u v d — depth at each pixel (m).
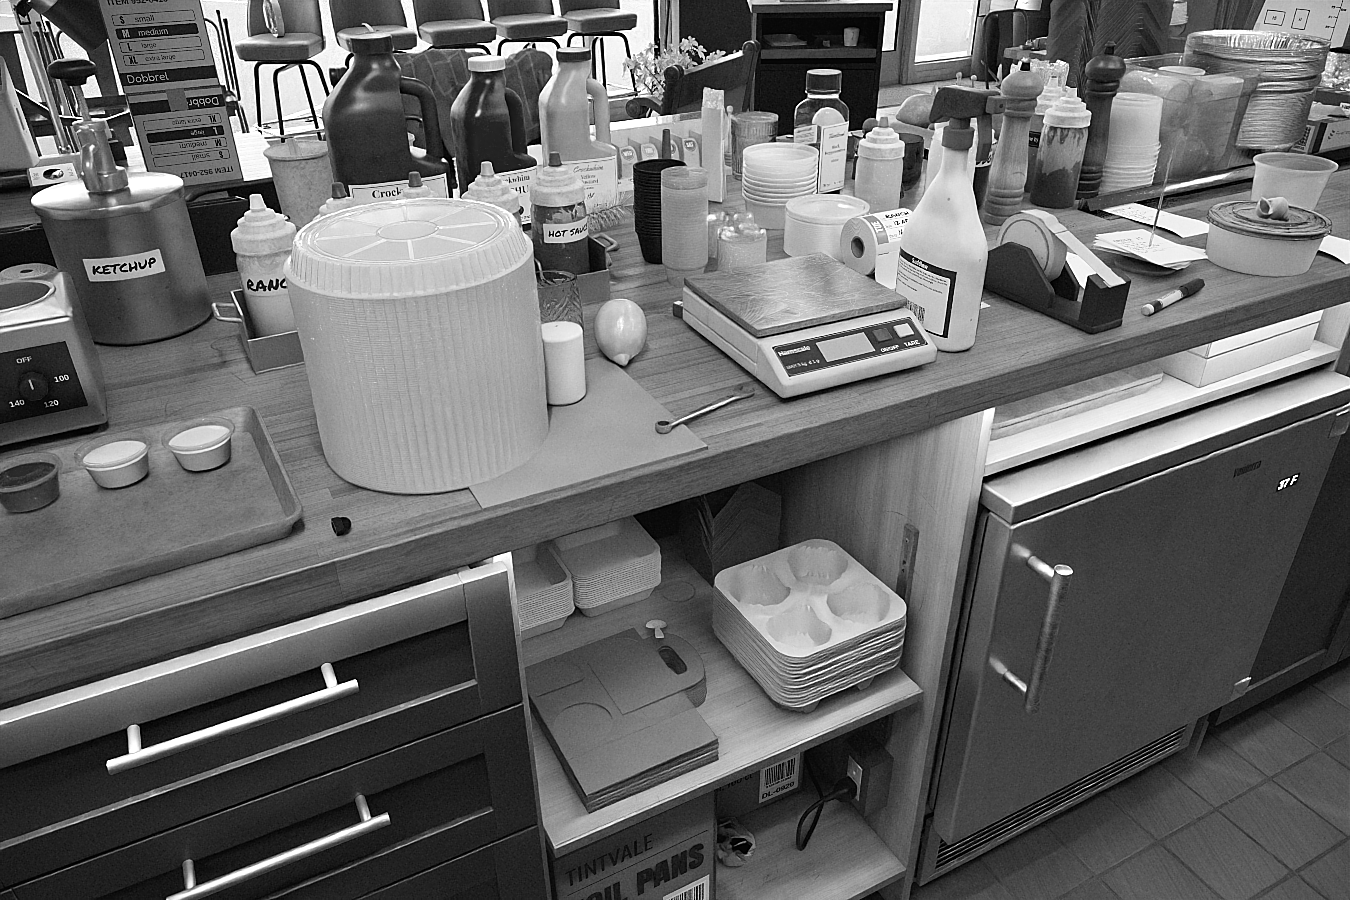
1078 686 1.520
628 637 1.483
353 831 0.954
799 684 1.338
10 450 0.986
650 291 1.330
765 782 1.716
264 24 5.695
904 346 1.090
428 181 1.441
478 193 1.183
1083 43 1.752
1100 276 1.172
